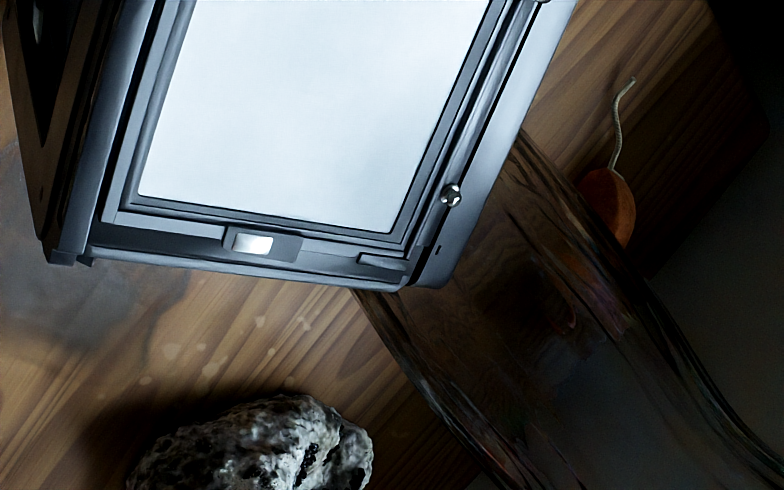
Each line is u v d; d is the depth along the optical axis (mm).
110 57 153
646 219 451
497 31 200
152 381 359
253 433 360
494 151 221
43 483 360
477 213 229
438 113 206
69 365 336
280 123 188
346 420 416
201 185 187
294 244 203
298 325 380
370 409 429
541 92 375
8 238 295
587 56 376
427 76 199
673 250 476
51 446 352
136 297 334
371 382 420
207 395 377
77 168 161
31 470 353
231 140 184
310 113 190
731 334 466
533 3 201
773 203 477
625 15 373
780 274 460
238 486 339
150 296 338
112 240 185
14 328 315
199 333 358
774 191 480
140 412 365
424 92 201
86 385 345
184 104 175
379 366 416
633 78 383
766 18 443
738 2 539
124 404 359
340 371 406
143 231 187
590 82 384
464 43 199
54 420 346
